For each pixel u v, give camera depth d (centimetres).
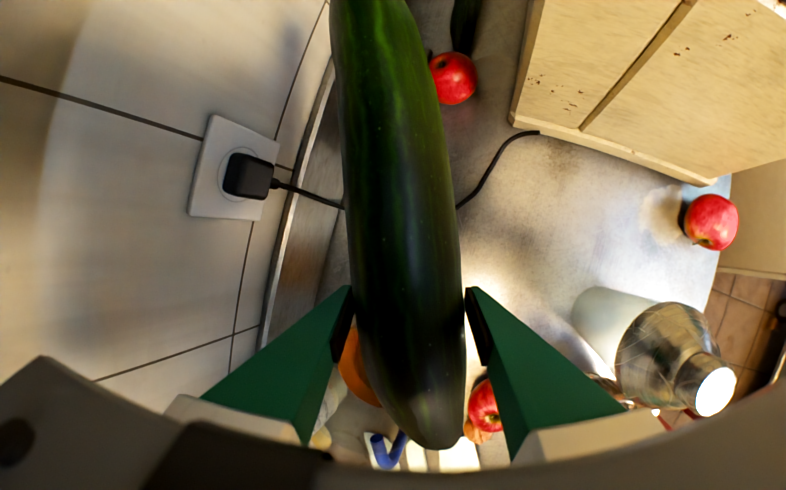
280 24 20.9
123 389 15.8
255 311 30.7
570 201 28.9
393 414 8.0
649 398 12.2
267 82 22.5
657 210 24.6
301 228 32.4
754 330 58.8
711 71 8.4
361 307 7.9
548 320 29.6
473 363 32.7
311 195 31.0
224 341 26.8
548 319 29.6
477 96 33.1
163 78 14.0
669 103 13.2
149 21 11.5
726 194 20.3
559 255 29.4
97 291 13.5
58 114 8.9
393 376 7.4
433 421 7.7
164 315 19.1
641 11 8.4
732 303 66.0
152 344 18.3
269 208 28.5
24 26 5.4
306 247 34.6
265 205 27.7
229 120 19.5
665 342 12.1
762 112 7.5
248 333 30.4
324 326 7.6
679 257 23.3
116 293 14.9
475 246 33.1
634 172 25.7
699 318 11.8
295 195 29.8
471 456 30.6
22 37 5.6
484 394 27.6
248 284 28.5
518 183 31.3
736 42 5.7
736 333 63.7
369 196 7.4
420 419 7.6
